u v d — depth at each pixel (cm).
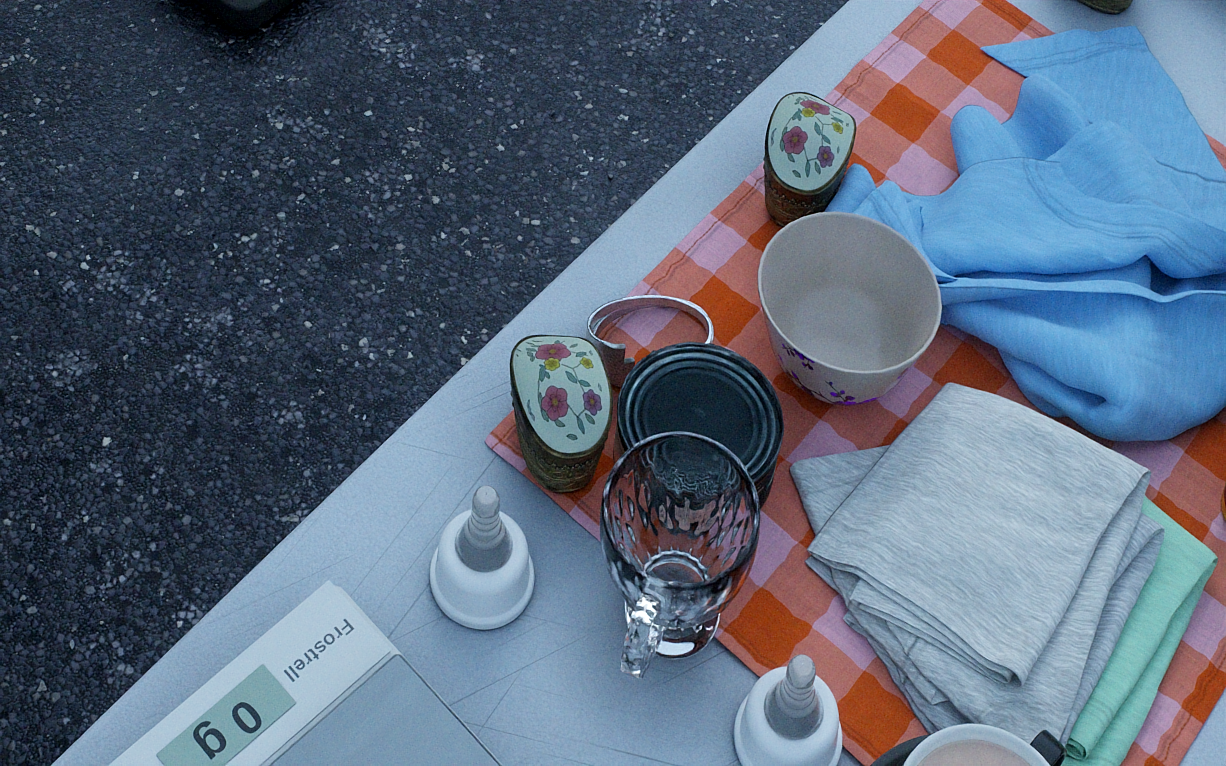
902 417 102.8
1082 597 94.0
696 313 104.5
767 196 109.0
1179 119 117.5
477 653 92.9
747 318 105.9
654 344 104.2
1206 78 120.7
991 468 98.6
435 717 86.5
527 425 95.3
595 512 97.9
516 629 93.8
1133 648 94.4
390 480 98.1
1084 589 94.3
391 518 96.8
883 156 113.8
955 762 85.2
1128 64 119.6
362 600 94.0
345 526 96.3
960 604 93.3
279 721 86.4
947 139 115.0
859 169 109.1
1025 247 106.5
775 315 103.1
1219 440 103.9
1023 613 93.1
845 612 95.5
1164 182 110.9
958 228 107.4
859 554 95.4
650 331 104.8
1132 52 120.1
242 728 86.0
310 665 88.1
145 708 89.7
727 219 109.9
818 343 103.9
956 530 96.0
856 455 100.6
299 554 95.2
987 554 95.1
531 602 94.8
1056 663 92.2
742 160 112.8
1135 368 101.0
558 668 92.8
